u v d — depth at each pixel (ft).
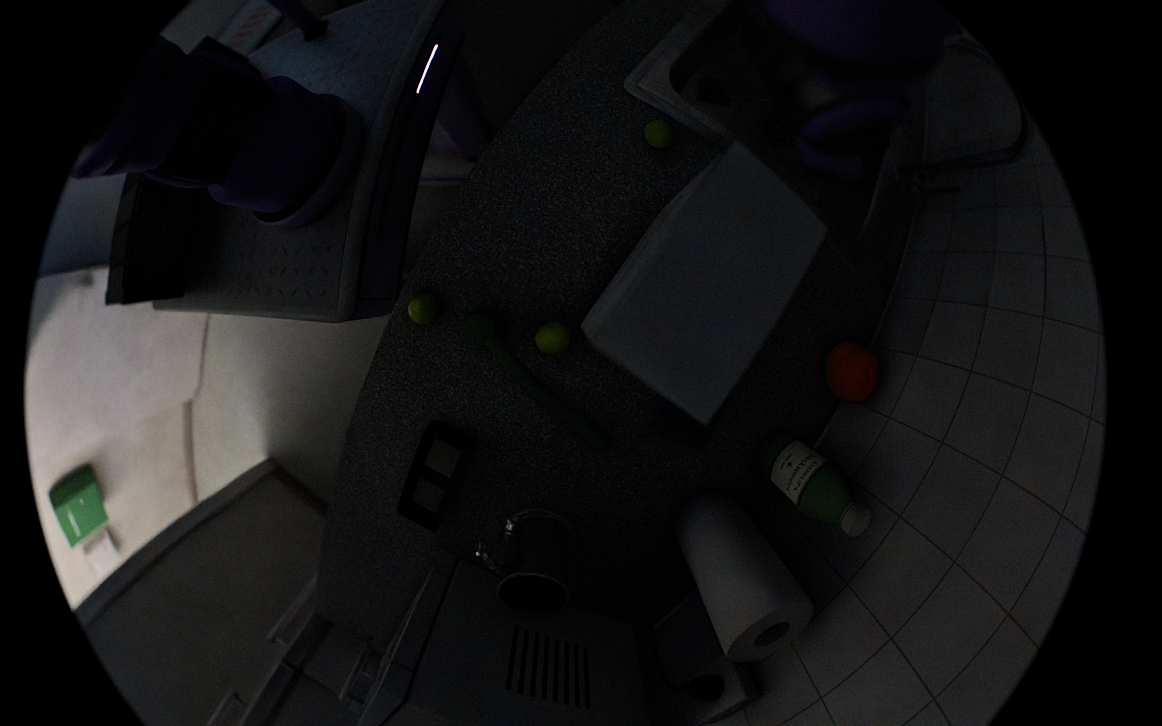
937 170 0.684
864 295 1.208
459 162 3.100
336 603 1.719
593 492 1.440
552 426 1.366
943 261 0.833
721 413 1.243
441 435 1.276
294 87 0.524
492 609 1.296
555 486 1.433
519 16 2.953
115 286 0.548
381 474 1.433
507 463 1.408
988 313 0.550
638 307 0.614
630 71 0.990
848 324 1.247
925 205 0.958
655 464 1.408
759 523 1.481
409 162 1.231
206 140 0.339
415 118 1.118
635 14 0.880
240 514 3.391
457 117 2.079
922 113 0.808
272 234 1.017
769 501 1.469
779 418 1.360
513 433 1.375
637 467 1.411
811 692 0.630
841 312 1.234
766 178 0.540
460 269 1.216
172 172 0.295
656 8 0.859
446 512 1.475
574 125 1.070
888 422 1.004
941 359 0.795
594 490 1.438
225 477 4.948
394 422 1.368
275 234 1.018
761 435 1.379
